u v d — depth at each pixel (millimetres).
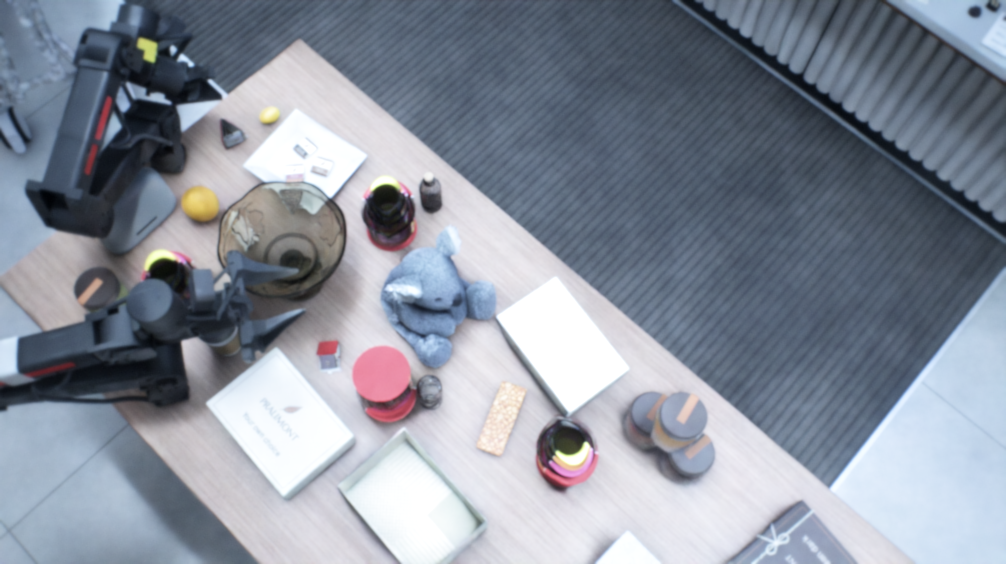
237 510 1511
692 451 1471
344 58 2812
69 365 1349
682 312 2525
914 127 2521
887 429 2415
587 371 1523
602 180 2674
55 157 1407
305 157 1751
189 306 1344
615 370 1525
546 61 2825
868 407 2436
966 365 2487
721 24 2863
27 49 2798
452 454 1554
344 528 1504
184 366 1492
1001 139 2342
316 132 1770
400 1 2897
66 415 2378
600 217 2628
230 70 2786
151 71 1542
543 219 2622
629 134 2734
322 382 1596
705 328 2509
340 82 1827
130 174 1561
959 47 2046
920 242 2622
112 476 2322
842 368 2475
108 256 1675
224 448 1548
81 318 1629
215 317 1303
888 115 2565
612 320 1651
